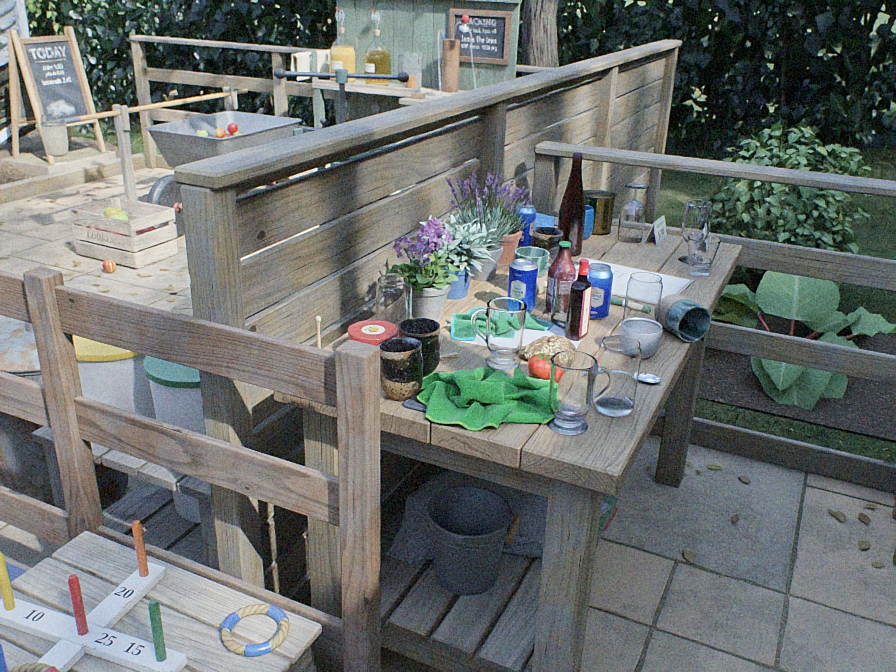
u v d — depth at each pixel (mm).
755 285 4556
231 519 1709
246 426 1657
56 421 1695
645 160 2625
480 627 1760
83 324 1578
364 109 5553
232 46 5895
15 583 1605
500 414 1446
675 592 2259
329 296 1939
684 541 2465
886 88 6738
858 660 2051
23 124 6141
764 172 2487
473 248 1939
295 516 2003
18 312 1653
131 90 8336
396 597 1837
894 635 2133
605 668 2004
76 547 1707
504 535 1820
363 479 1373
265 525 1899
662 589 2268
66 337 1628
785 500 2673
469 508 1934
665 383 1623
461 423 1430
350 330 1655
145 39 6213
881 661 2049
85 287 4223
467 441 1433
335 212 1889
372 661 1543
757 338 2732
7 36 6059
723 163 2584
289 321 1811
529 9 5246
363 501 1391
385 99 5458
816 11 6307
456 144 2401
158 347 1508
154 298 4113
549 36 5294
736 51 7361
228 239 1491
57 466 2103
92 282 4290
